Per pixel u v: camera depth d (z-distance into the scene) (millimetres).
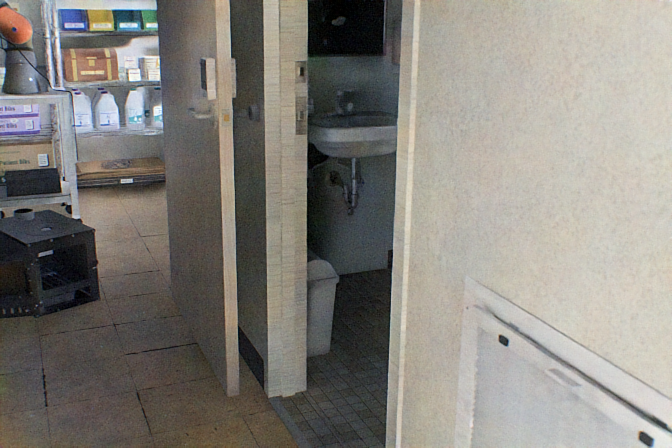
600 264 1057
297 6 2324
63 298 3466
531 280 1208
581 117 1063
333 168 3688
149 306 3440
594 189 1053
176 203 3174
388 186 3837
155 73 5091
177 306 3405
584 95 1053
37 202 4427
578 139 1073
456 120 1366
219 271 2566
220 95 2343
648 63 942
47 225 3453
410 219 1569
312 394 2696
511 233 1245
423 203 1511
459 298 1419
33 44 5123
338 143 3179
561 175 1115
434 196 1468
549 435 1196
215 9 2267
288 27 2314
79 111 4967
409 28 1468
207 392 2700
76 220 3550
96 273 3472
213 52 2341
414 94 1493
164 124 3248
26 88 4305
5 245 3373
